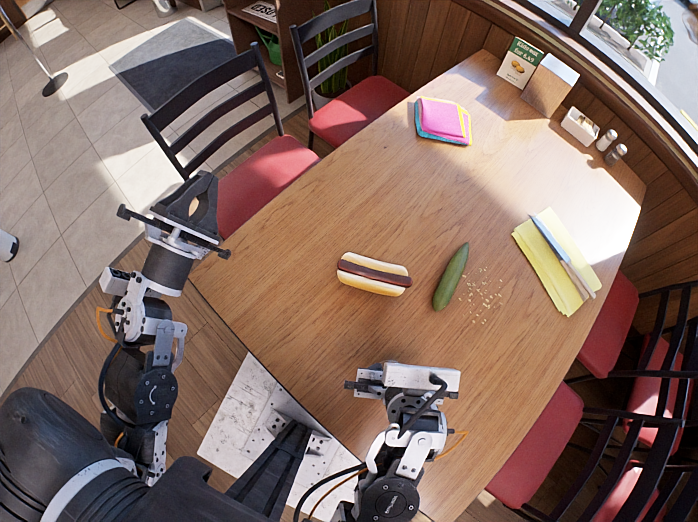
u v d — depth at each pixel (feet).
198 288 2.119
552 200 2.453
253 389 2.742
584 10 2.164
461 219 2.348
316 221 2.300
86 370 4.085
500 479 2.491
